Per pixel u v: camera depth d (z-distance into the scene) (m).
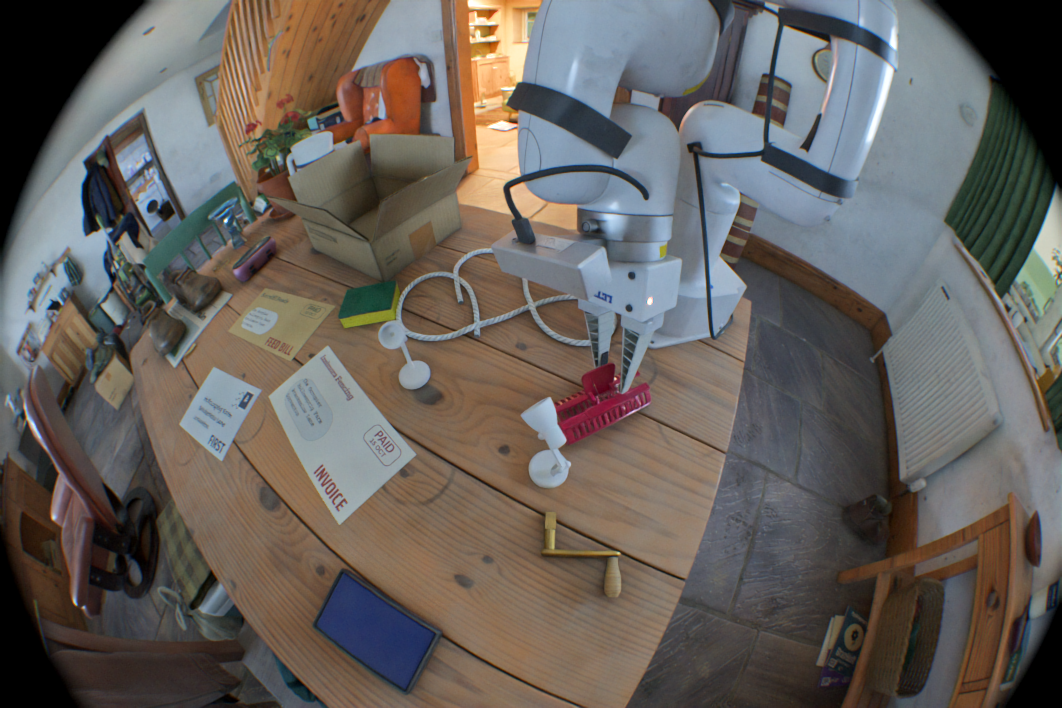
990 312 0.479
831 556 0.900
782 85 0.841
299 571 0.259
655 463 0.332
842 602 0.796
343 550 0.276
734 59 0.844
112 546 0.484
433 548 0.285
